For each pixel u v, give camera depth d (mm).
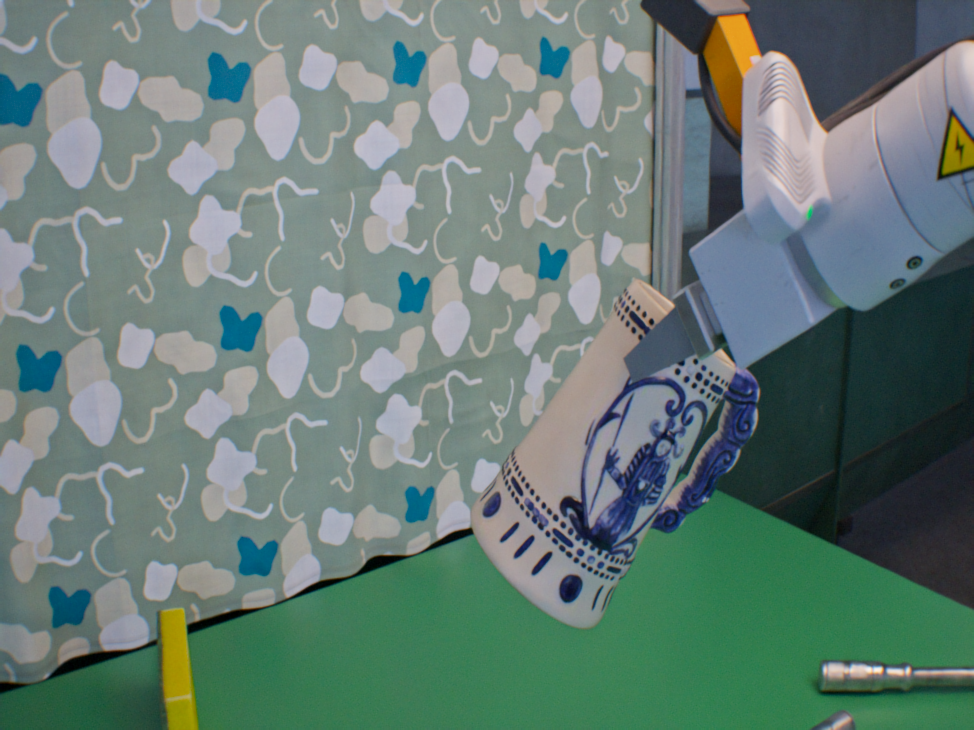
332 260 1105
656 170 1371
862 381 1958
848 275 459
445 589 1164
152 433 1019
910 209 428
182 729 805
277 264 1072
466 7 1157
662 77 1339
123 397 990
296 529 1143
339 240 1107
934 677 932
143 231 979
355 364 1161
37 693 946
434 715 946
